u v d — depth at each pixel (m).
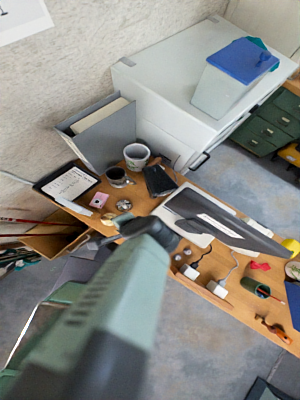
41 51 0.332
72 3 0.308
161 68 0.490
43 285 1.362
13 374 0.341
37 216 0.892
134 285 0.120
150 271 0.145
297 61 0.653
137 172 0.743
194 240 0.648
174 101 0.465
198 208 0.342
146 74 0.475
